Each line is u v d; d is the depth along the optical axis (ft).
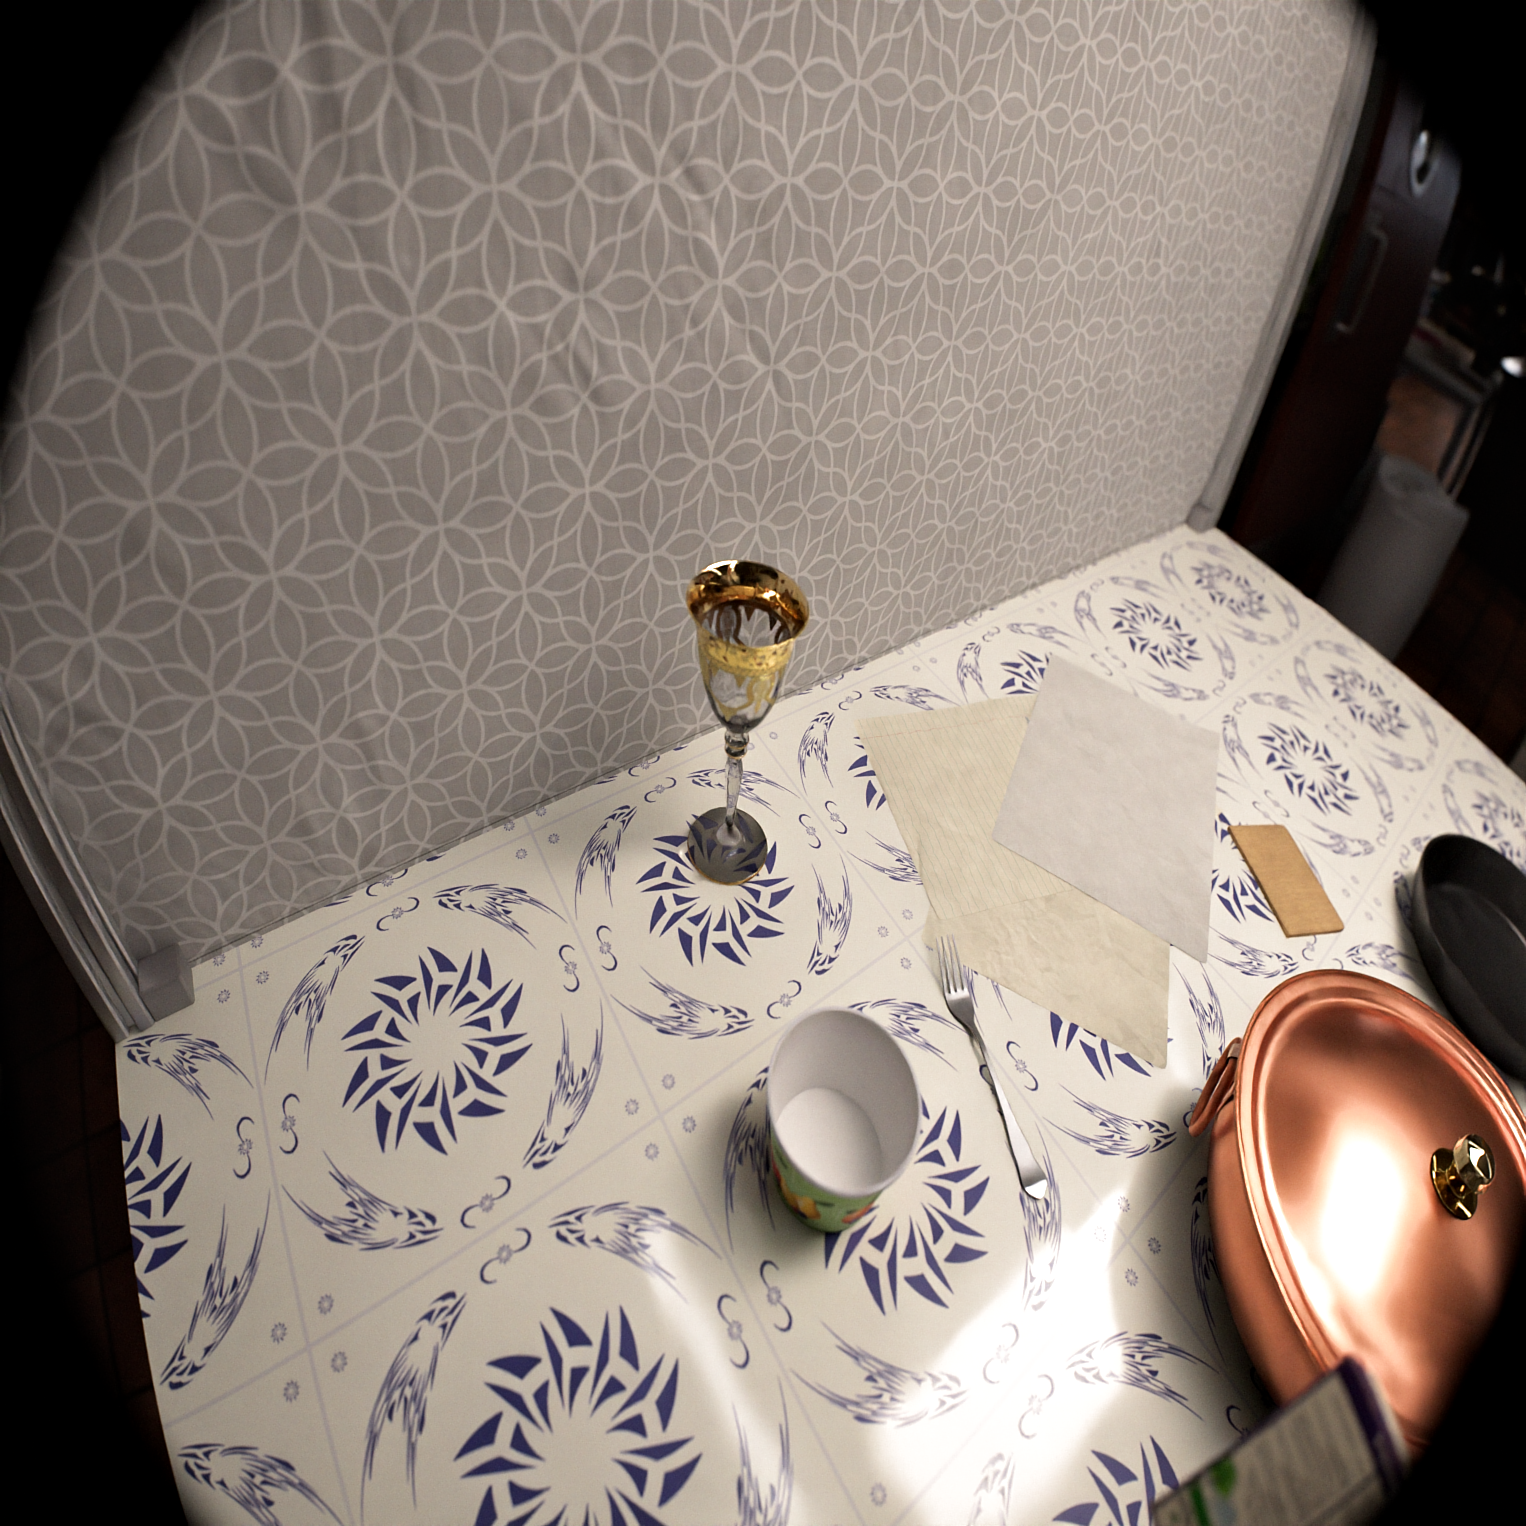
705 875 1.989
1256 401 3.488
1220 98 2.318
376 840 1.782
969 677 2.729
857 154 1.656
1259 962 2.070
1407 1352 1.114
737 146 1.483
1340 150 2.838
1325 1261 1.234
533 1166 1.483
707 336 1.669
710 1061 1.679
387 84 1.072
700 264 1.571
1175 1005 1.942
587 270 1.433
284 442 1.243
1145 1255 1.523
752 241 1.616
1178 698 2.842
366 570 1.454
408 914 1.800
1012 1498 1.225
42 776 1.202
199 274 1.036
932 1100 1.693
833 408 2.004
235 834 1.535
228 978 1.614
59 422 0.986
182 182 0.956
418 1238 1.362
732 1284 1.401
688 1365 1.304
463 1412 1.200
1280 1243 1.272
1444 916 2.264
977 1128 1.664
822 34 1.459
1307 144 2.804
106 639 1.190
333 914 1.765
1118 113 2.076
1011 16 1.694
